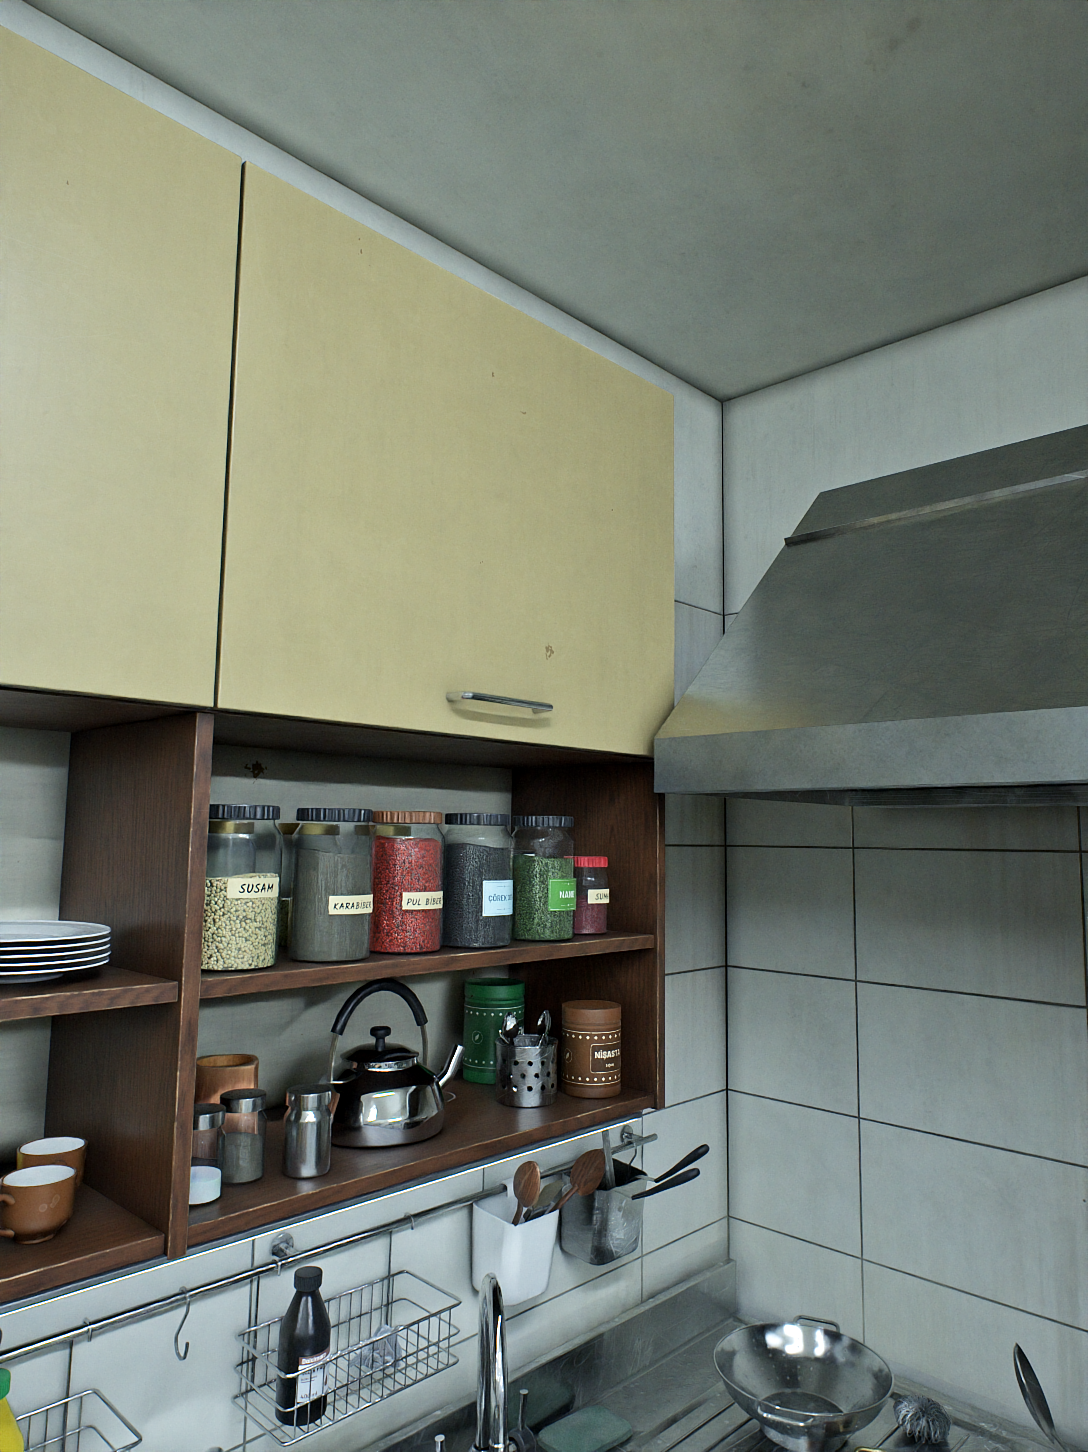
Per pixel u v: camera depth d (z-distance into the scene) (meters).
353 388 1.066
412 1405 1.425
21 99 0.835
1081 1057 1.594
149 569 0.888
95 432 0.861
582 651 1.307
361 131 1.375
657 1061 1.392
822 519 1.675
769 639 1.433
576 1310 1.680
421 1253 1.455
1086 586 1.153
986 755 1.058
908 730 1.120
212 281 0.953
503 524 1.217
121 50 1.238
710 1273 1.895
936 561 1.372
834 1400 1.617
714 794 1.464
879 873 1.857
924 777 1.102
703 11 1.168
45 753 1.120
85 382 0.858
